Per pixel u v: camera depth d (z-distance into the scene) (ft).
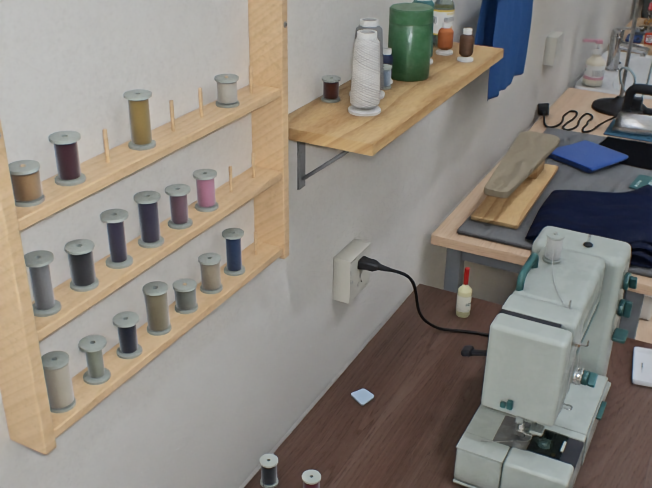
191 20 3.150
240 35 3.467
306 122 3.859
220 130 3.492
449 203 6.648
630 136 8.055
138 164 2.809
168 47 3.064
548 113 8.583
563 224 5.976
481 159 7.200
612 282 4.509
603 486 4.334
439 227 6.269
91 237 2.920
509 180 6.185
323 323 4.922
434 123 5.893
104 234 2.978
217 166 3.533
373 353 5.372
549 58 8.386
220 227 3.663
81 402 2.856
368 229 5.225
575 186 6.894
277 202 3.803
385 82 4.314
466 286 5.685
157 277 3.325
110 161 2.787
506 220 6.209
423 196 6.036
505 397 3.997
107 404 3.218
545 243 4.625
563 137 7.938
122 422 3.333
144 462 3.541
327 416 4.807
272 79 3.551
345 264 4.808
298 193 4.259
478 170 7.193
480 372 5.204
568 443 4.257
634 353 5.341
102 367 2.953
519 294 4.132
